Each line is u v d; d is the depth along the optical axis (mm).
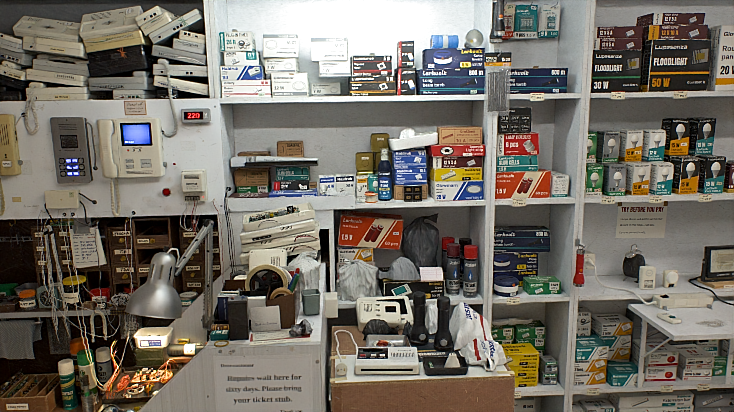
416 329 1860
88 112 1936
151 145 1924
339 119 2221
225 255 2054
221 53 2003
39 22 1967
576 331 2353
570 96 2015
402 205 2056
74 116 1935
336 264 2330
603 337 2333
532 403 2421
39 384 2258
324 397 1589
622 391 2244
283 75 1964
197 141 1973
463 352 1787
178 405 1392
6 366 2317
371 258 2189
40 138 1943
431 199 2107
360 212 2250
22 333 2089
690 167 2119
